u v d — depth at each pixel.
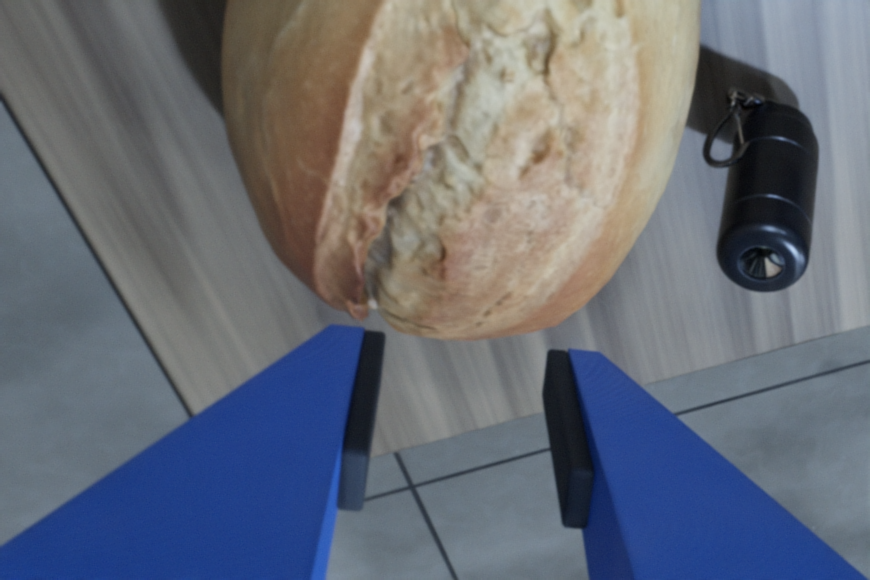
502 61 0.296
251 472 0.105
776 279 0.379
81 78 0.362
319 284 0.334
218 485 0.102
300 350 0.136
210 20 0.359
